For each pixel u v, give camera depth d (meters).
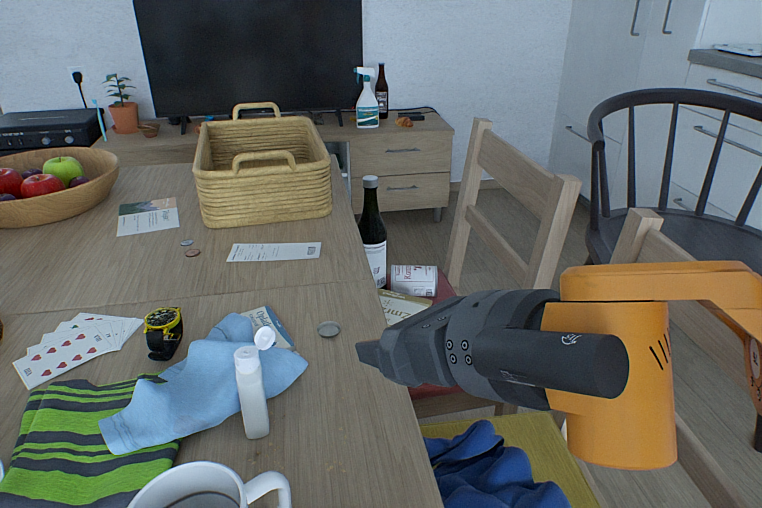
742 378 0.567
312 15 2.277
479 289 2.132
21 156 1.093
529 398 0.361
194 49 2.247
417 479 0.482
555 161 3.003
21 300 0.732
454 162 2.976
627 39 2.276
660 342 0.309
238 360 0.485
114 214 0.985
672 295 0.297
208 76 2.309
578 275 0.325
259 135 1.202
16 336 0.661
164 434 0.495
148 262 0.827
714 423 1.513
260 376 0.492
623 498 1.298
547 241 0.895
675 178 2.064
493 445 0.780
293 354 0.583
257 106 1.184
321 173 0.938
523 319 0.362
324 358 0.628
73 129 2.214
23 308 0.715
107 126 2.518
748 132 1.710
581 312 0.321
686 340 1.851
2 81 2.335
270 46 2.302
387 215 2.756
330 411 0.554
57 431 0.505
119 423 0.516
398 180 2.489
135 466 0.473
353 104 2.496
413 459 0.501
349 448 0.512
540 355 0.301
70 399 0.550
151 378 0.587
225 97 2.365
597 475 1.357
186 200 1.045
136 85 2.459
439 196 2.574
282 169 0.908
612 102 1.509
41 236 0.904
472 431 0.802
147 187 1.105
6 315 0.702
